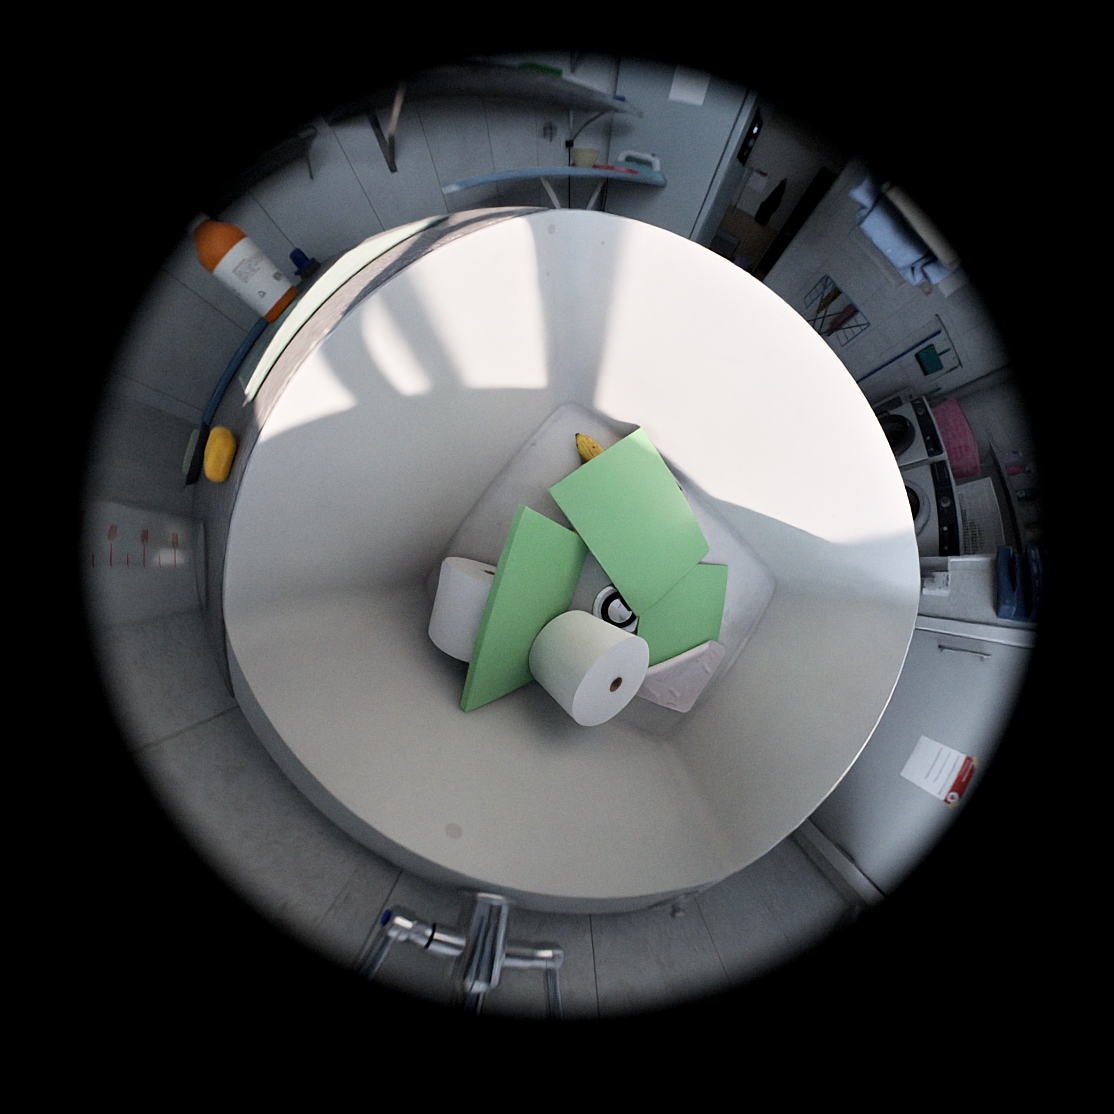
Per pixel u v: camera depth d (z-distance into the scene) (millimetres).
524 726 223
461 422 207
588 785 167
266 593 80
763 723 190
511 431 300
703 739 261
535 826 94
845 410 76
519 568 217
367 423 116
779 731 156
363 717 105
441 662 238
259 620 71
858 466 92
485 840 64
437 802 79
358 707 109
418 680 187
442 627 226
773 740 153
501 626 213
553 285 144
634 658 240
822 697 130
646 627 336
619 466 304
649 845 86
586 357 253
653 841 92
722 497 312
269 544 76
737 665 322
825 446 117
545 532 240
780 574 325
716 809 127
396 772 83
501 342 167
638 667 249
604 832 102
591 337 216
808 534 209
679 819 128
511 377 218
